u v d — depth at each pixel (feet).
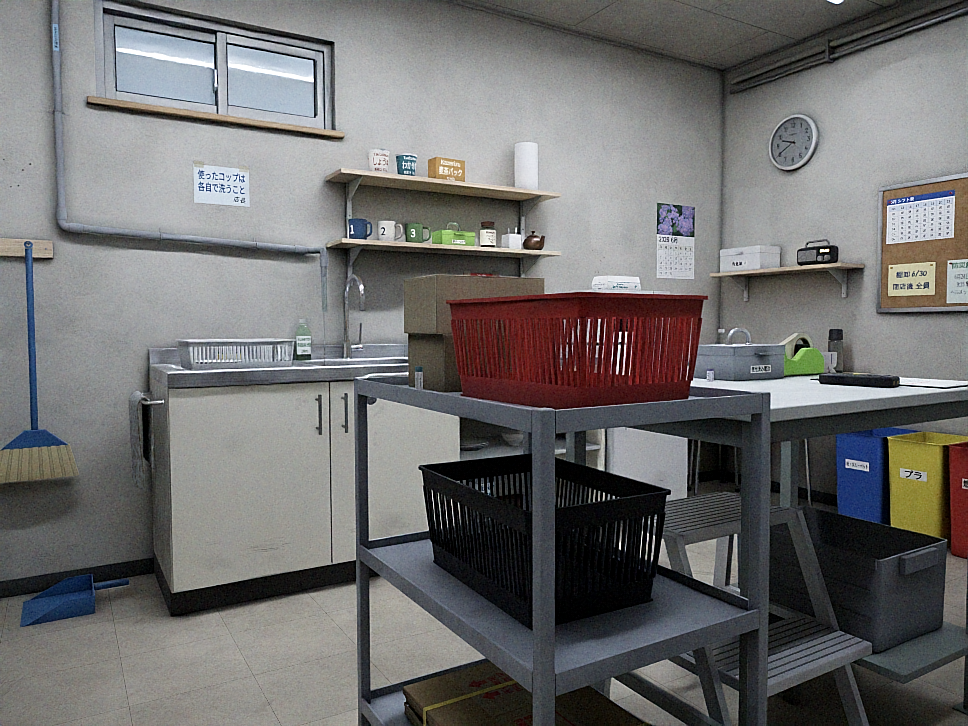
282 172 9.548
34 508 8.241
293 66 9.761
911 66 10.777
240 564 7.731
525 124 11.510
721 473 13.844
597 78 12.230
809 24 11.670
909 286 10.815
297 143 9.636
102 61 8.545
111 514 8.652
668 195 13.189
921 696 5.887
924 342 10.725
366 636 4.793
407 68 10.418
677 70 13.184
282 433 7.911
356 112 10.045
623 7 11.015
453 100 10.824
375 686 6.089
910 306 10.815
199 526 7.499
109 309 8.557
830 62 11.897
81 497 8.481
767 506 3.642
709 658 4.680
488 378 3.875
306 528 8.093
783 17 11.399
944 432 10.516
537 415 2.915
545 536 2.924
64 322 8.323
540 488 2.912
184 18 8.990
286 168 9.573
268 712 5.686
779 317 12.876
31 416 7.969
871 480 10.338
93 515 8.553
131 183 8.626
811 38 12.145
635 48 12.595
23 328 8.119
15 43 7.977
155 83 8.982
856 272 11.609
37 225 8.150
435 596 3.990
